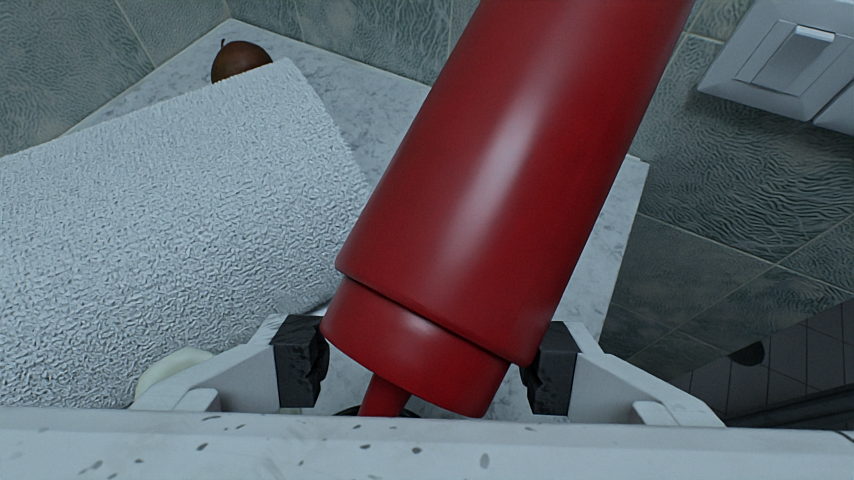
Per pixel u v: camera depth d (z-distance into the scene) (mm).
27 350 218
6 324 214
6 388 219
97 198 241
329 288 297
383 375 80
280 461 52
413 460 52
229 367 83
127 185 246
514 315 81
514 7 93
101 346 233
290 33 530
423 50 453
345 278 96
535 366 96
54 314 219
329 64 507
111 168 256
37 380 225
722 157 384
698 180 414
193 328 257
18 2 362
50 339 221
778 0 274
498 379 90
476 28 99
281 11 509
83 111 444
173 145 267
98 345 232
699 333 597
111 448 53
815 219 387
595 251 364
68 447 53
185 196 244
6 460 51
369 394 98
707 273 502
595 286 345
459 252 79
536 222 82
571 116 85
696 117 368
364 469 51
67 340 223
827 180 356
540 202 82
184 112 289
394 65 488
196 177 250
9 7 358
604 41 88
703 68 336
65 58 410
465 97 89
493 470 51
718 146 378
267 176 255
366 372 305
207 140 266
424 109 99
